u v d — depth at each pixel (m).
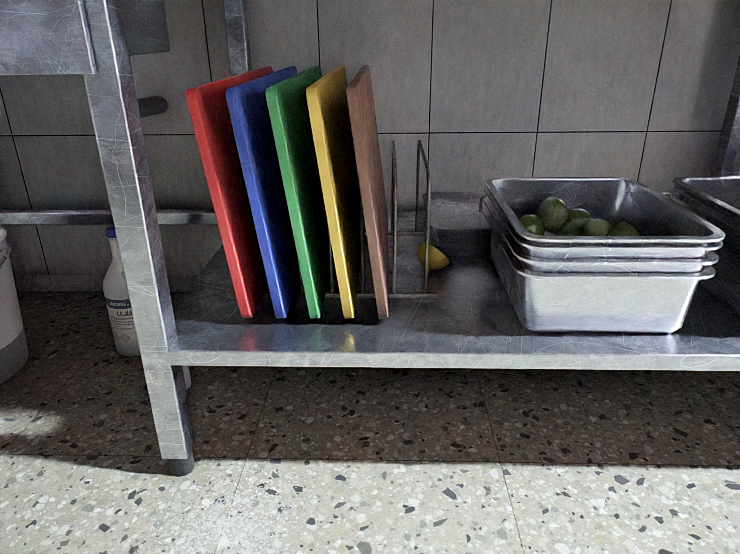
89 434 0.938
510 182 0.984
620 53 1.212
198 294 0.914
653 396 1.015
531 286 0.747
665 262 0.706
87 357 1.162
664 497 0.796
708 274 0.718
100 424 0.962
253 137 0.742
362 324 0.813
